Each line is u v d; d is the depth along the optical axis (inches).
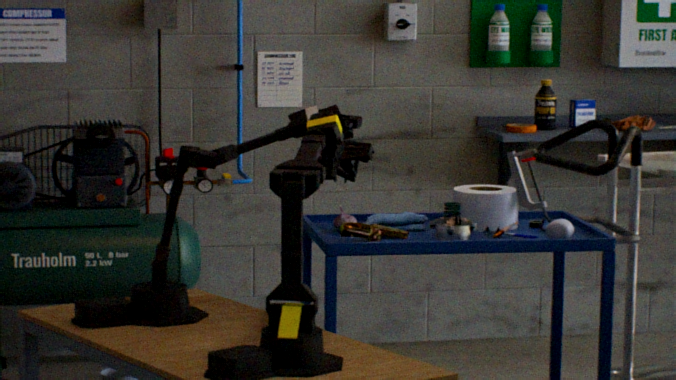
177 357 141.81
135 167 222.30
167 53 227.11
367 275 237.96
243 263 234.19
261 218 233.57
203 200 231.54
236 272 234.22
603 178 242.34
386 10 230.38
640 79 240.82
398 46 233.12
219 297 165.67
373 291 238.56
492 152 238.44
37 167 226.38
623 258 245.09
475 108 236.81
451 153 237.27
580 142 240.72
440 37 234.06
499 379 220.75
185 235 216.76
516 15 235.24
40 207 216.13
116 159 215.51
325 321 153.72
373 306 238.96
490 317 242.68
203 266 233.16
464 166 237.97
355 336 239.22
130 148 222.47
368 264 237.71
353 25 231.39
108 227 215.19
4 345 229.67
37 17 222.81
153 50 226.68
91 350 147.81
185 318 154.94
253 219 233.37
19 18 222.38
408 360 141.45
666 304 247.65
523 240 154.95
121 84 226.65
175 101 228.43
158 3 223.47
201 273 233.28
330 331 153.84
